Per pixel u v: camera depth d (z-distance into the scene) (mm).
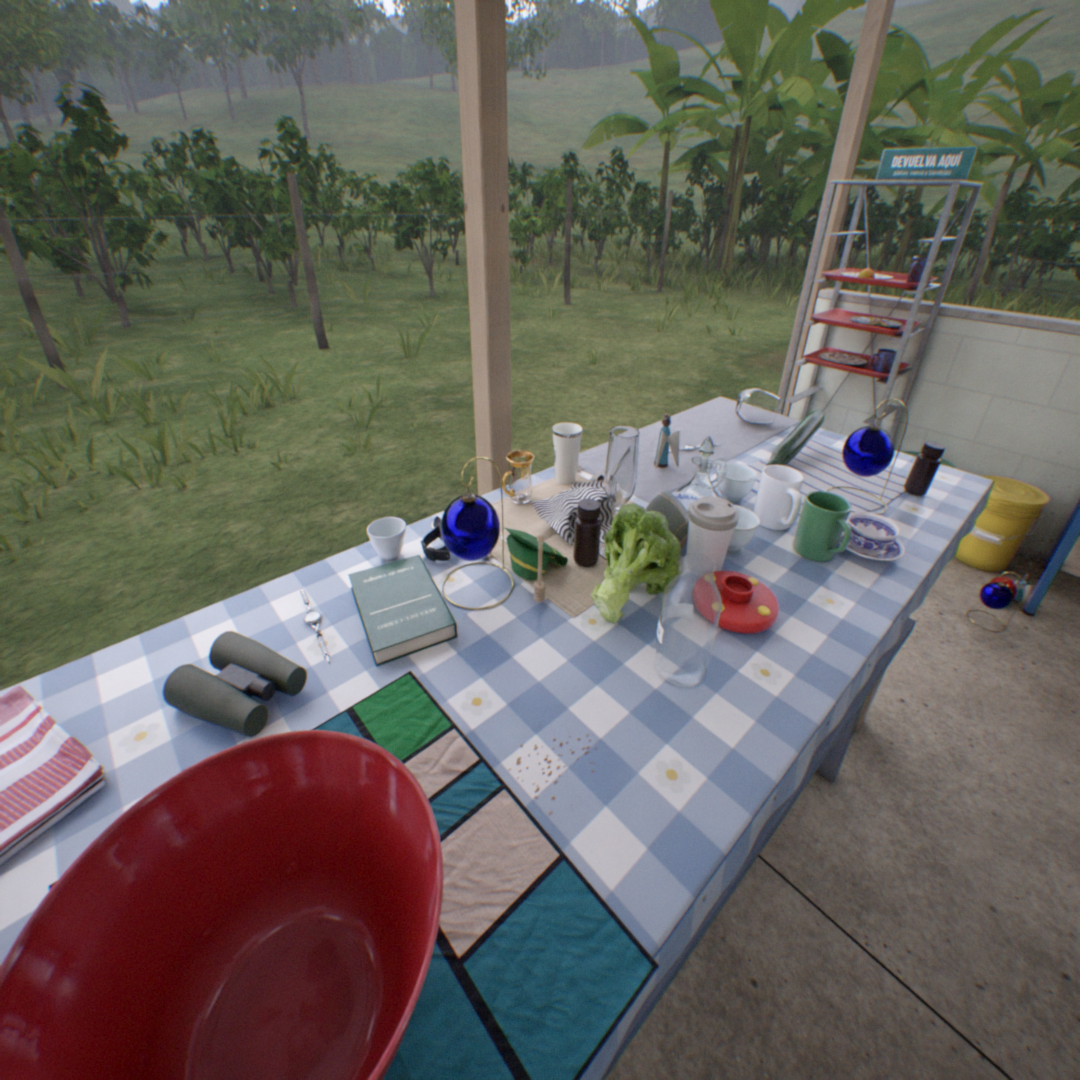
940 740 1643
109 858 397
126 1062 377
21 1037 324
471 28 1175
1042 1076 1015
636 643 808
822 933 1206
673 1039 1049
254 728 648
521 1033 430
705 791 609
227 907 467
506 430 1646
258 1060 410
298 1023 428
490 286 1420
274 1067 407
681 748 656
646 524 818
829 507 1014
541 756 643
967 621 2112
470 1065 414
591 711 700
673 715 697
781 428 1569
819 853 1353
